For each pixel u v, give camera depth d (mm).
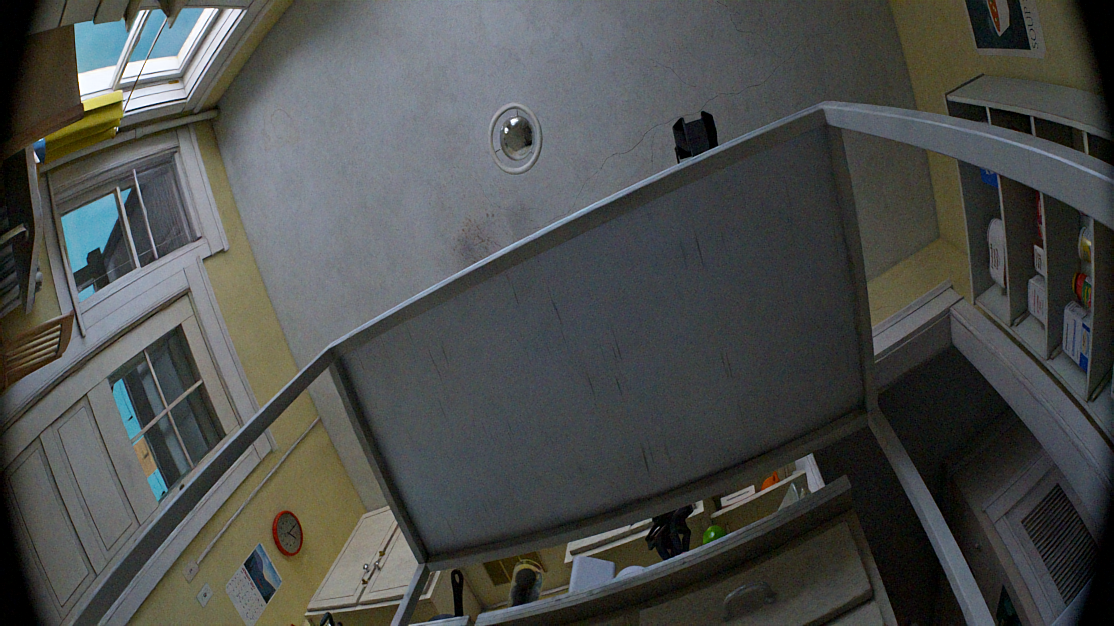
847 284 709
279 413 727
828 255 704
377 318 882
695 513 1419
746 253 732
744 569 812
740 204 713
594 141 2492
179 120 2432
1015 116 1053
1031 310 1140
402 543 2151
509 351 849
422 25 2464
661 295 775
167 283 2248
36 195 834
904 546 2799
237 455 615
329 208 2868
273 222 2979
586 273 788
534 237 768
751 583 703
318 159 2790
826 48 2112
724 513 1491
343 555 2326
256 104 2762
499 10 2381
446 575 1881
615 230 761
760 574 757
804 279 723
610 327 805
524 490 925
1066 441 811
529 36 2396
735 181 705
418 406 917
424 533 1011
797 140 668
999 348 1310
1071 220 848
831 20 2062
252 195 2956
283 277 3081
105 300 1748
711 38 2235
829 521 769
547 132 2522
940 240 2186
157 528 435
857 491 2749
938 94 1774
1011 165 218
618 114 2432
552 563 1884
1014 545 1636
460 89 2533
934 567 2803
